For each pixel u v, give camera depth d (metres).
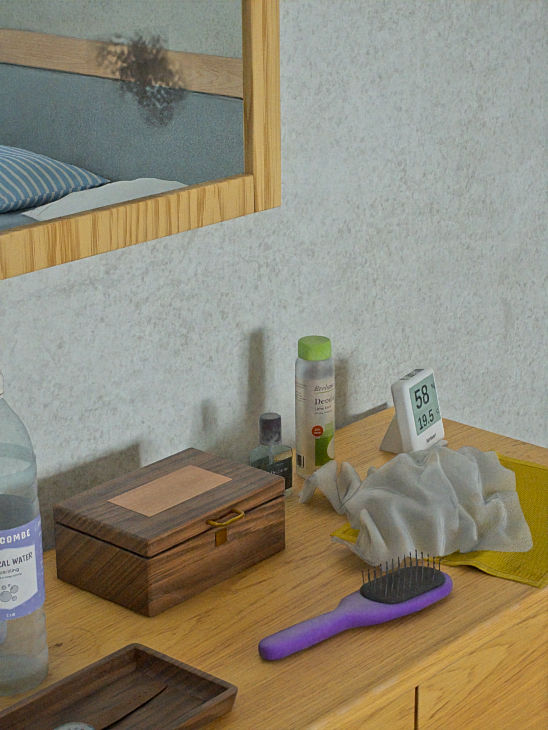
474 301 2.225
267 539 1.675
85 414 1.735
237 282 1.867
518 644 1.625
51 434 1.706
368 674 1.459
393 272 2.078
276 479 1.672
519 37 2.171
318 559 1.681
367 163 1.993
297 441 1.874
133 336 1.763
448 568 1.658
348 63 1.928
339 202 1.970
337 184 1.960
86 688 1.425
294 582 1.632
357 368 2.066
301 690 1.434
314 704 1.412
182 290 1.804
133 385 1.779
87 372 1.725
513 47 2.166
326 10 1.879
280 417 1.798
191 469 1.697
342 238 1.989
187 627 1.546
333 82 1.915
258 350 1.919
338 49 1.909
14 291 1.628
